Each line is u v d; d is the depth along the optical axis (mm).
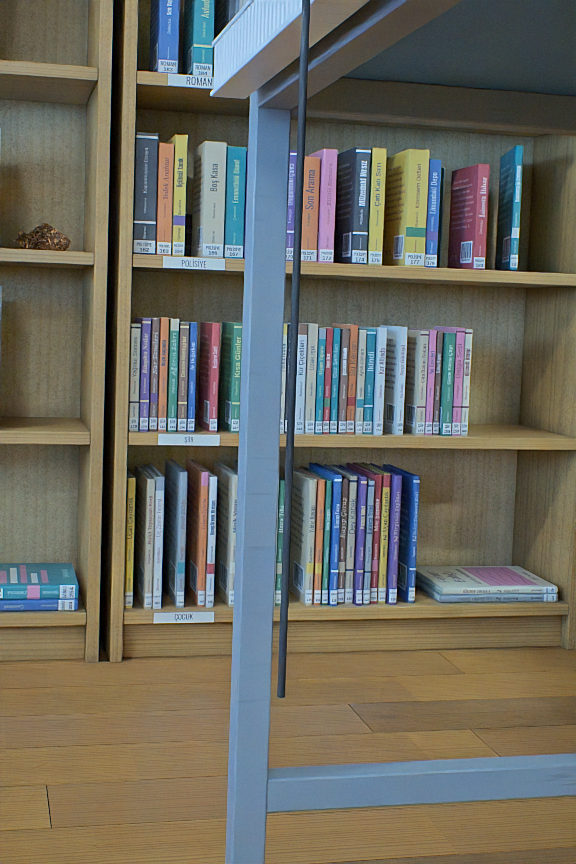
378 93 1109
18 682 2144
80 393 2499
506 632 2483
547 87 1116
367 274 2320
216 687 2156
